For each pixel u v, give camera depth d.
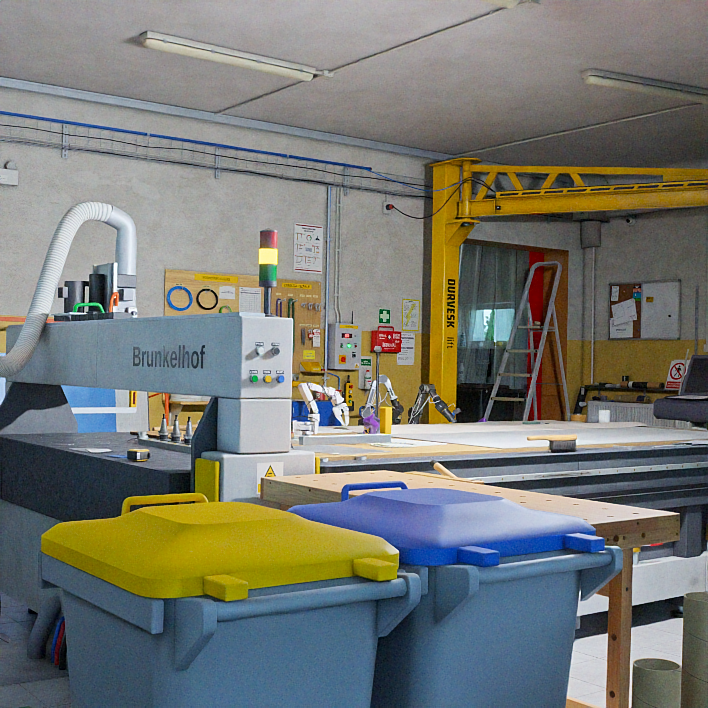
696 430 6.172
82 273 7.998
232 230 8.768
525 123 8.739
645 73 7.158
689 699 1.860
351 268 9.492
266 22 6.267
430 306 10.043
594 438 5.294
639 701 1.778
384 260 9.713
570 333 11.196
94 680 1.784
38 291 4.774
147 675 1.609
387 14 6.080
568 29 6.268
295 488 3.209
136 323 3.981
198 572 1.581
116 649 1.701
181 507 1.923
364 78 7.468
